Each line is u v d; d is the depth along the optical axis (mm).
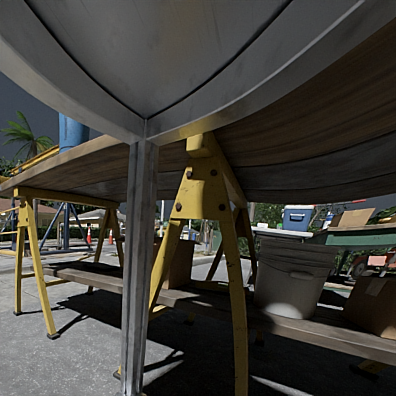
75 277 969
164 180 774
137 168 322
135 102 251
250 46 185
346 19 154
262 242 611
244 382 458
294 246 498
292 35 167
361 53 245
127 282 393
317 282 505
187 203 445
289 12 169
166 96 237
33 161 4641
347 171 493
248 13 172
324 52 167
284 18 171
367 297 505
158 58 195
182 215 460
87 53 197
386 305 450
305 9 164
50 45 187
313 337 452
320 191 627
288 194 693
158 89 227
